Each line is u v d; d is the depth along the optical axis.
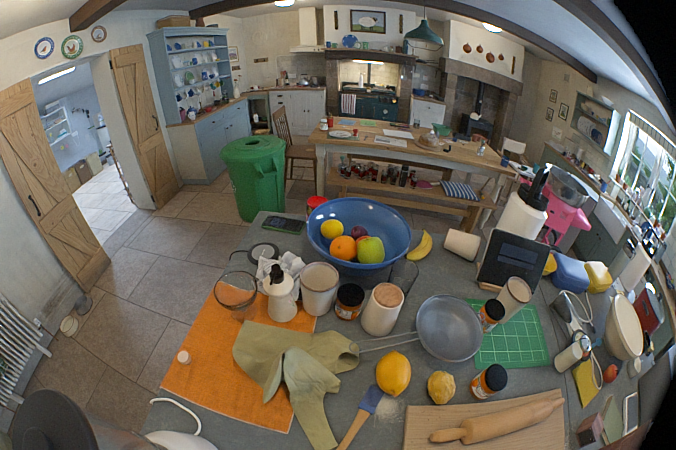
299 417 0.422
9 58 0.524
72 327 1.472
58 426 0.107
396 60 3.065
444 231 2.174
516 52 2.053
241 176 2.018
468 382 0.421
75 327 1.506
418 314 0.512
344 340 0.521
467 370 0.444
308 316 0.607
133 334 1.531
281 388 0.474
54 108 2.729
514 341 0.461
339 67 3.678
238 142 2.102
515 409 0.292
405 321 0.571
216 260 2.068
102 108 1.897
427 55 3.093
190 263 2.056
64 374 1.198
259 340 0.550
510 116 2.895
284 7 2.844
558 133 2.216
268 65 4.020
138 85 1.912
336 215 0.775
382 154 2.026
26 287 1.193
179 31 1.960
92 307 1.699
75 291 1.718
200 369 0.507
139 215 2.713
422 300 0.611
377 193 2.713
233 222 2.451
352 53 3.196
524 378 0.379
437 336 0.526
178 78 2.513
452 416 0.359
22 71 0.712
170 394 0.457
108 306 1.715
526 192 0.510
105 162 4.646
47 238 1.348
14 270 1.077
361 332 0.563
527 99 2.741
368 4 2.450
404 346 0.521
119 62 1.570
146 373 1.314
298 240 0.820
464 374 0.439
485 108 3.289
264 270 0.642
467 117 3.234
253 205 2.238
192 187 3.098
